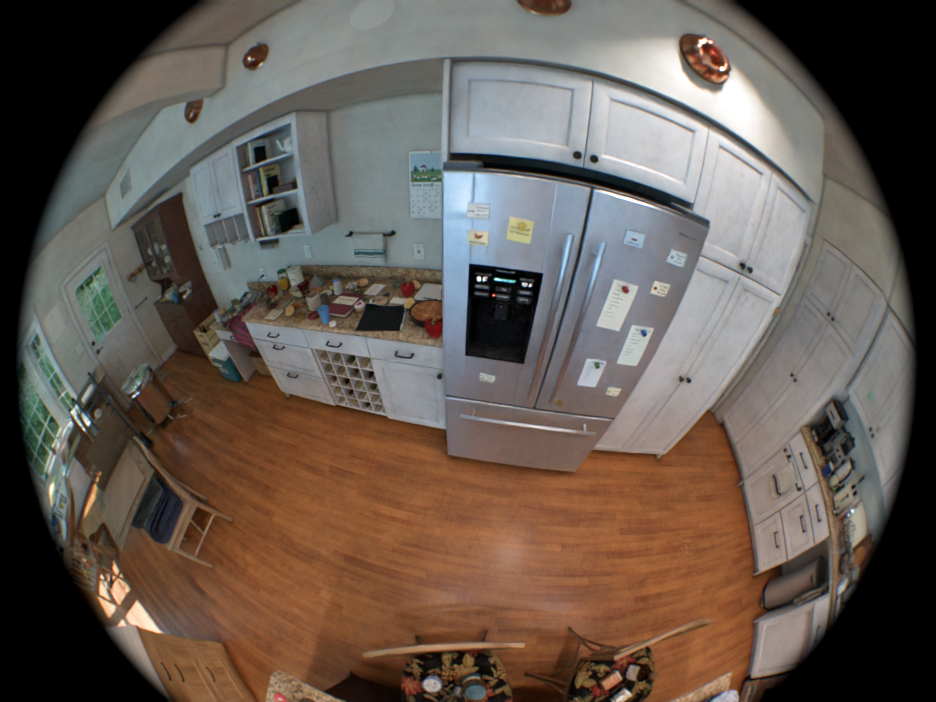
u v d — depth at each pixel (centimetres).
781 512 89.1
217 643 52.1
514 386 126.6
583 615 108.0
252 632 76.3
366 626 101.8
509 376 122.9
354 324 150.7
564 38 40.4
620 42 35.1
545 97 60.6
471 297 99.0
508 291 94.4
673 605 98.2
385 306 164.2
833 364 66.7
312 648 82.5
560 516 159.1
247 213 132.8
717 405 211.3
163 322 227.8
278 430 195.4
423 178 139.4
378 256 173.5
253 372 240.0
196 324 216.8
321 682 65.0
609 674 47.3
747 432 160.6
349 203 155.7
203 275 213.8
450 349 118.2
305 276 193.4
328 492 163.8
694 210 71.5
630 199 64.3
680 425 153.3
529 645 97.1
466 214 78.8
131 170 59.5
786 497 89.7
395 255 179.1
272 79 52.0
